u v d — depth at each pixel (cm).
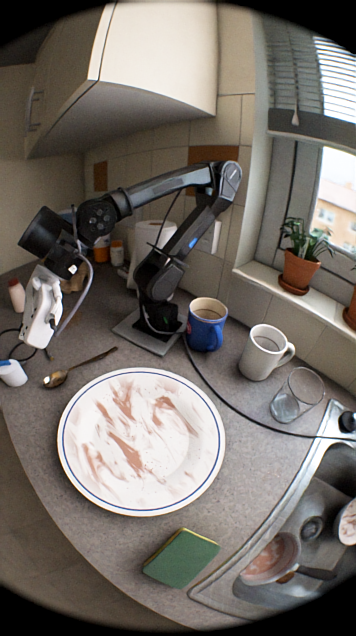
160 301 42.1
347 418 27.1
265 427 30.3
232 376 40.0
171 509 17.4
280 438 28.1
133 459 24.6
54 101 19.5
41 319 23.4
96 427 28.3
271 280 45.5
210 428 28.0
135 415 30.9
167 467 23.9
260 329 39.4
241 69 16.5
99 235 28.0
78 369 39.2
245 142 29.9
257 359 35.2
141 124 38.7
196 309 46.6
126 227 75.3
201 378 39.5
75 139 45.1
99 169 71.1
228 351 45.6
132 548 13.2
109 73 12.3
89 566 32.8
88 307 56.6
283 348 35.4
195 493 19.4
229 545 13.5
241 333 50.7
